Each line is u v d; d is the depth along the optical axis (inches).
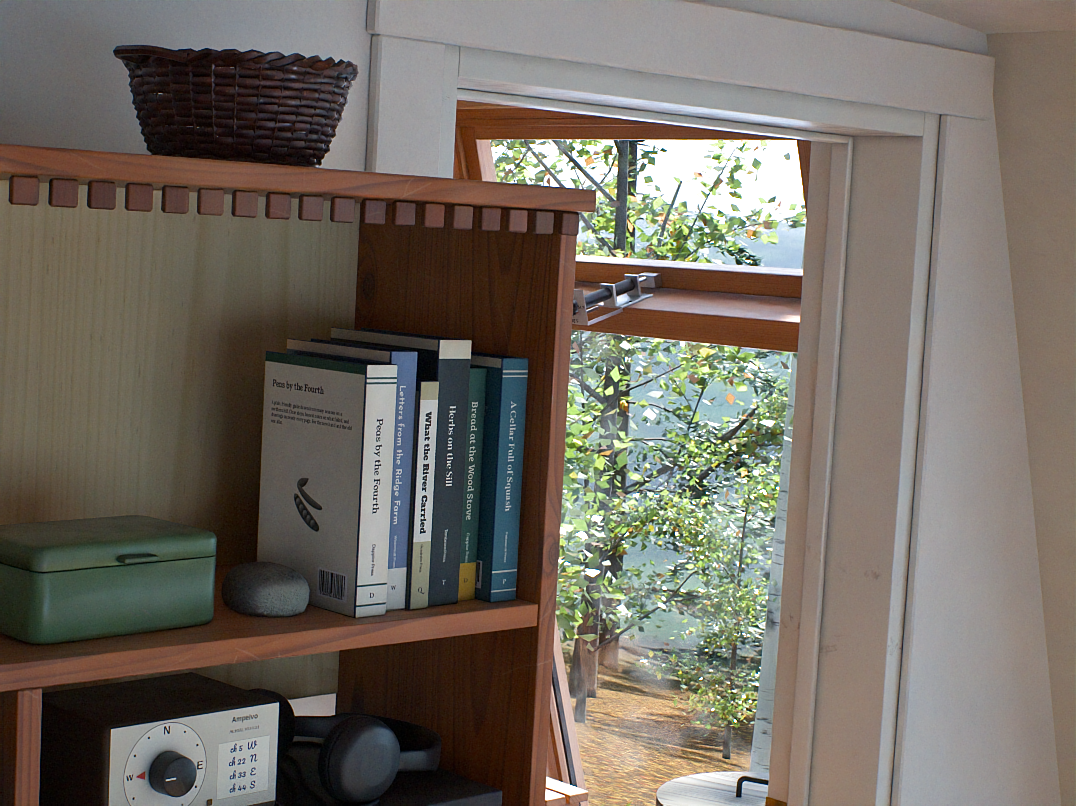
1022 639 118.34
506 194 64.86
